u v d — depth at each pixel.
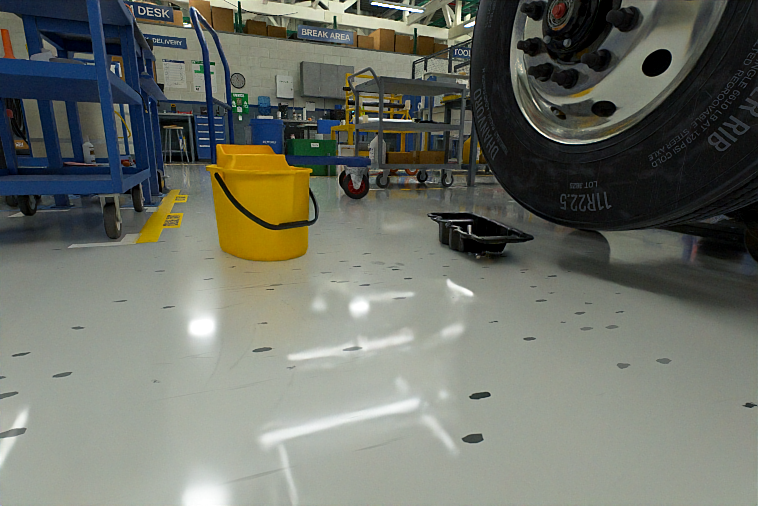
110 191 1.303
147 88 2.376
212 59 8.528
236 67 8.735
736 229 1.832
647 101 0.918
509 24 1.252
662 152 0.853
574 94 1.007
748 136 0.724
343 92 9.419
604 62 0.916
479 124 1.411
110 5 1.582
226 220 1.208
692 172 0.809
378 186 3.492
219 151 1.220
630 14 0.843
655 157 0.867
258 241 1.154
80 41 2.340
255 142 4.563
